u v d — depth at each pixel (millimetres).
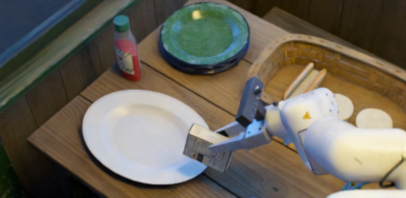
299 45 1831
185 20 1943
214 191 1630
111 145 1717
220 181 1648
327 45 1797
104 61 2099
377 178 1032
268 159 1681
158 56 1913
